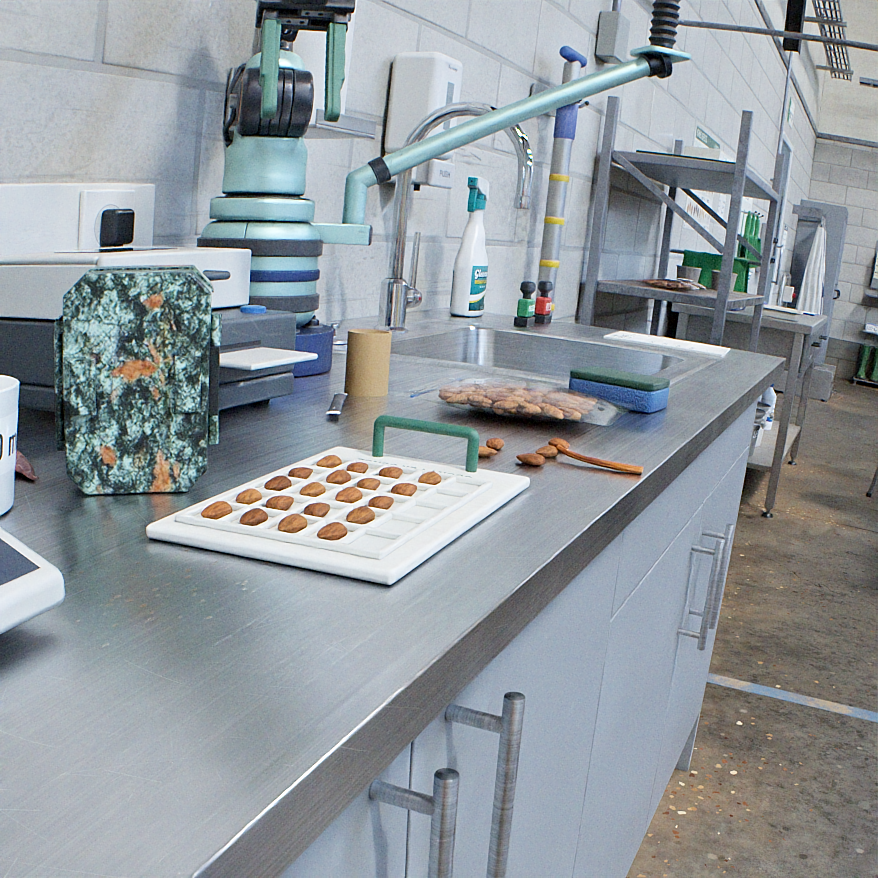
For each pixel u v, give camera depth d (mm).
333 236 1027
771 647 2902
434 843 472
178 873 262
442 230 1855
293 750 328
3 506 517
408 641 419
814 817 2065
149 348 539
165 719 336
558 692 808
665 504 1094
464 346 1598
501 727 547
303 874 423
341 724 348
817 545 3970
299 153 933
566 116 2113
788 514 4372
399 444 753
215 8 1028
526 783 776
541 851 891
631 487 705
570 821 990
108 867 259
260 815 293
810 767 2262
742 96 4650
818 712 2535
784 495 4703
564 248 2590
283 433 755
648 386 987
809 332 3882
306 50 1089
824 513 4483
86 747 313
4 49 766
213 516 512
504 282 2239
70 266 681
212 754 320
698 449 967
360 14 1333
